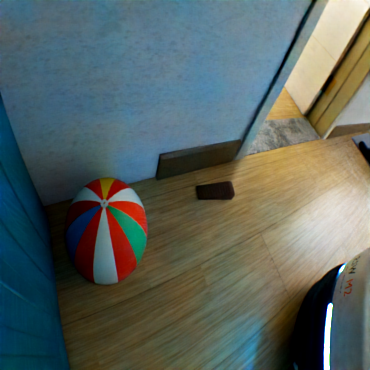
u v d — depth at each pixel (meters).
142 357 0.386
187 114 0.490
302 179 0.844
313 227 0.725
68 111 0.335
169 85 0.406
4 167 0.196
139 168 0.549
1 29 0.188
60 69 0.278
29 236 0.263
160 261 0.497
